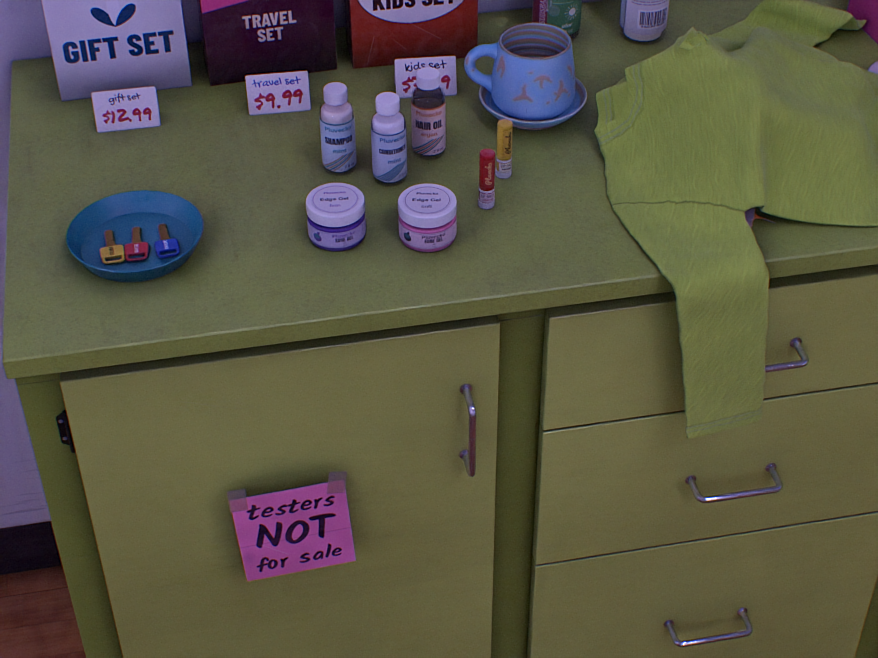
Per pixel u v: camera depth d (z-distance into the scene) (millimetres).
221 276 1485
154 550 1612
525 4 1890
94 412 1470
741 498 1751
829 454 1731
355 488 1612
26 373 1407
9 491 2253
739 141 1505
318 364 1487
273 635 1743
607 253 1510
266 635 1741
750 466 1717
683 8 1886
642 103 1587
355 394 1523
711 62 1526
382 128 1553
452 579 1742
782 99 1521
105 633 1714
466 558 1723
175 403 1483
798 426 1689
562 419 1606
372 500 1629
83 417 1471
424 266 1495
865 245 1518
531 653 1865
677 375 1597
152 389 1466
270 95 1700
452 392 1548
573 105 1699
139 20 1684
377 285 1473
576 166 1626
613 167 1609
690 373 1539
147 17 1684
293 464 1570
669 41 1825
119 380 1450
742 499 1752
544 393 1579
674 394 1615
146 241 1523
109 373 1446
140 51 1709
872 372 1655
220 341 1428
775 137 1518
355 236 1509
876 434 1724
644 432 1645
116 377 1447
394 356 1500
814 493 1771
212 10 1690
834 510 1800
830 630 1960
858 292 1571
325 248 1512
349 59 1796
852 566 1879
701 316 1491
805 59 1599
